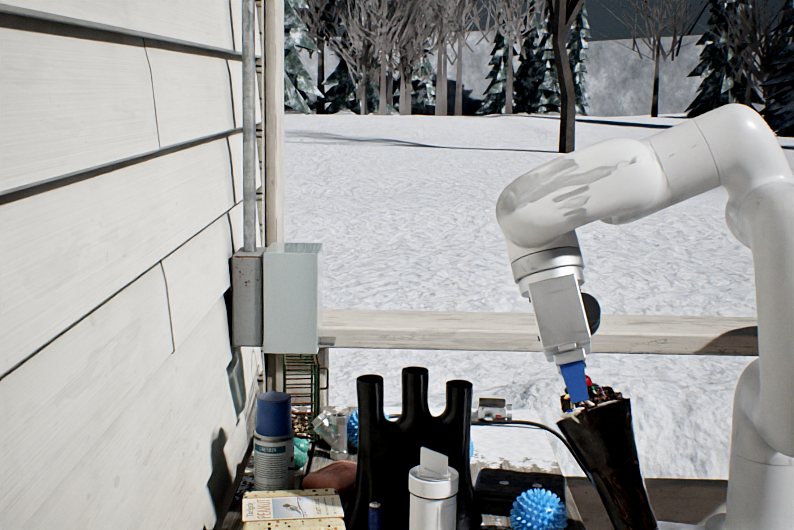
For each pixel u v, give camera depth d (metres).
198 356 1.166
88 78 0.741
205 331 1.217
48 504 0.684
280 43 1.681
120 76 0.826
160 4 0.942
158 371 0.994
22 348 0.605
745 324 1.739
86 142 0.725
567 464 2.129
